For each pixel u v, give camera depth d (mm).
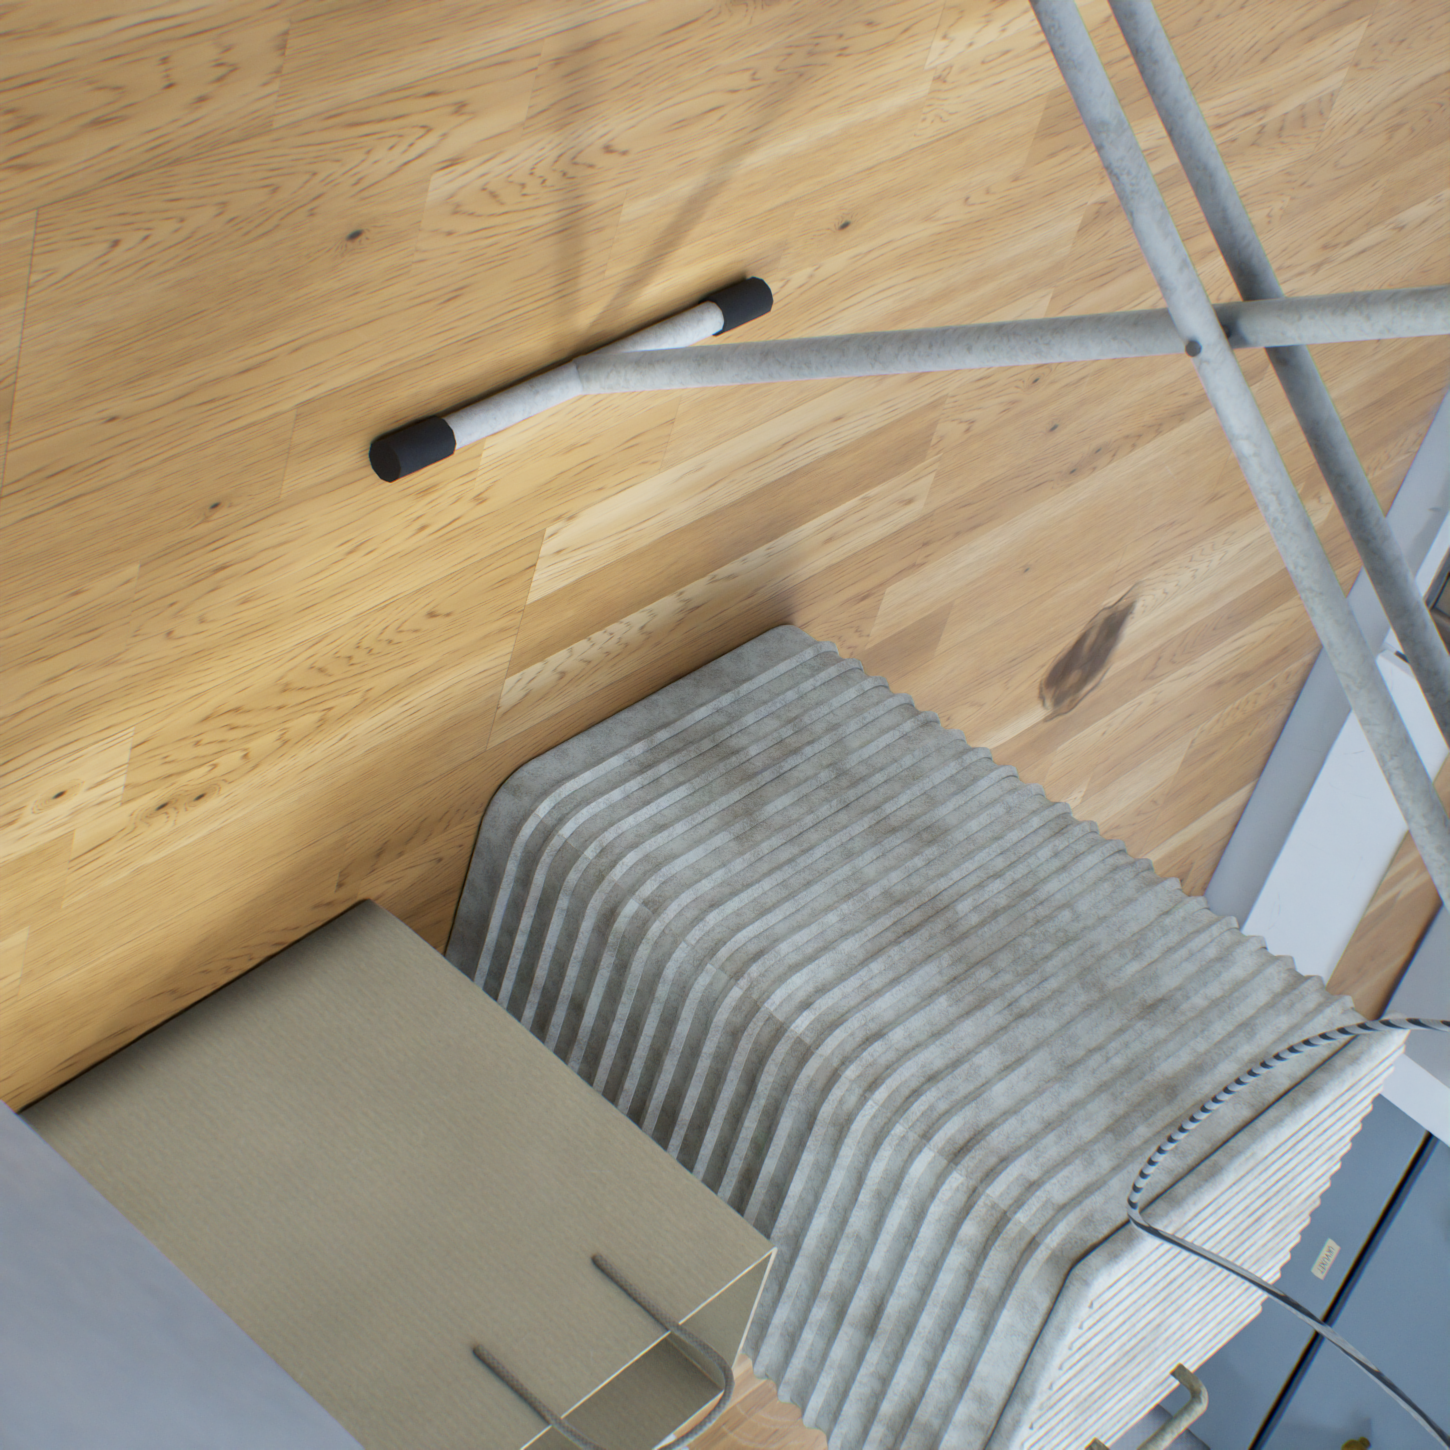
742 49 2125
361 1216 2236
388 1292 2199
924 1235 2319
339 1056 2326
